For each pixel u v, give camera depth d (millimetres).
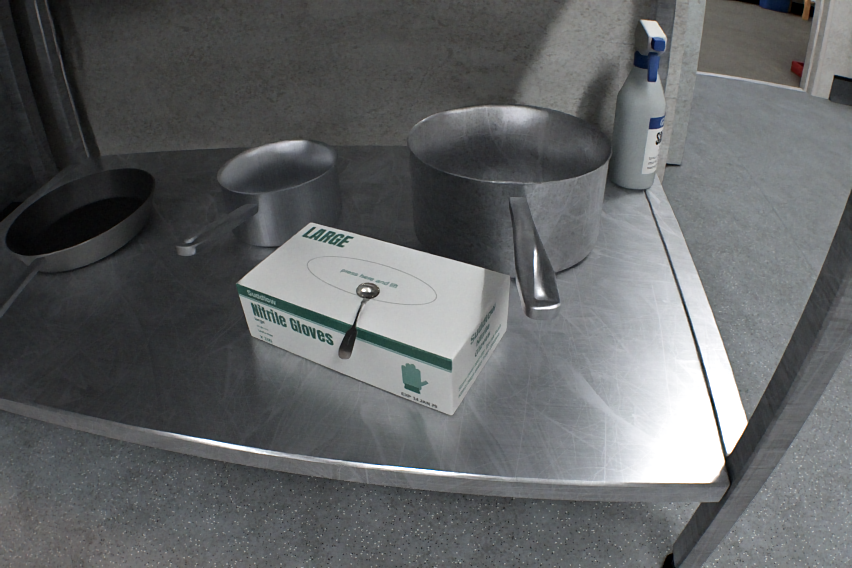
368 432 477
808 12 3747
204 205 811
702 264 987
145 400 507
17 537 569
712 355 529
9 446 686
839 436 654
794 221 1110
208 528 607
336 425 483
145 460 683
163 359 552
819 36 1779
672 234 705
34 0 785
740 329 843
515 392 507
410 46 863
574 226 609
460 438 469
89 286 661
